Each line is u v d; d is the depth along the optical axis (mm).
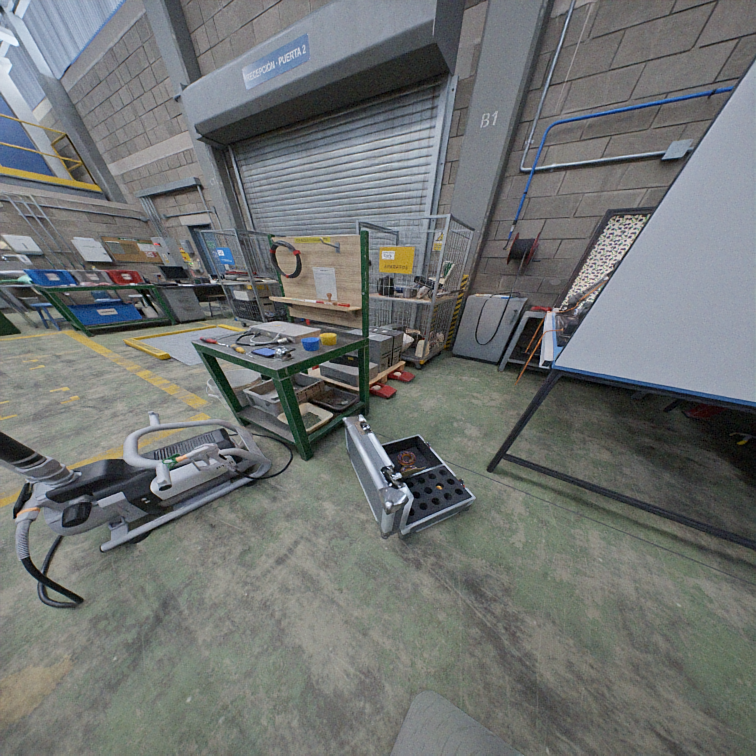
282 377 883
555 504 1087
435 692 562
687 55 1383
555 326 1311
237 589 763
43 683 582
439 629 695
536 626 709
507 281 2478
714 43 1329
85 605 714
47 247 4349
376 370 1957
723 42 1317
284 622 697
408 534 904
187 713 551
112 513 827
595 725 557
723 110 402
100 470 797
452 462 1302
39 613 695
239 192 3541
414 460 1251
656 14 1361
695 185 455
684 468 1326
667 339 598
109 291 5192
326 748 518
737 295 504
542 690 601
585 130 1705
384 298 2138
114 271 3167
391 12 1565
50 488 734
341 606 734
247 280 3229
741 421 1795
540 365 847
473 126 1833
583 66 1567
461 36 1739
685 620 734
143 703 561
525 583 806
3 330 2963
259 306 3218
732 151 418
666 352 613
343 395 1613
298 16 2117
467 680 611
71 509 722
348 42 1746
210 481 1002
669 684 617
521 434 1550
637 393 2012
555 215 2027
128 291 5433
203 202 3954
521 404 1904
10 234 4011
